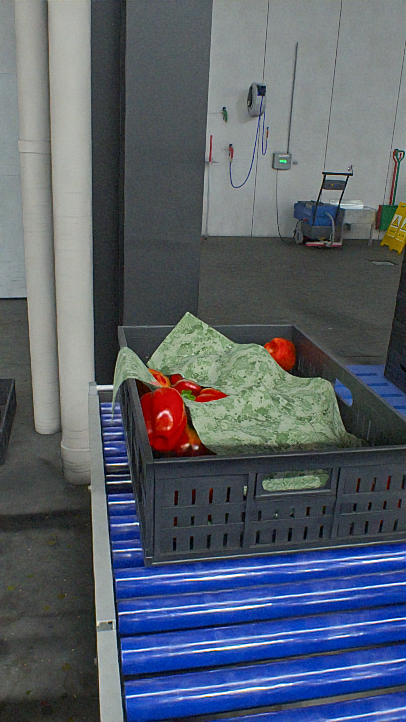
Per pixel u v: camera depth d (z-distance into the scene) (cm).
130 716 60.3
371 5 766.8
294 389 120.0
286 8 749.9
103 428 119.4
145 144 203.8
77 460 248.0
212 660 68.0
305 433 100.2
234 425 100.7
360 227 878.6
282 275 635.2
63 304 224.8
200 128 205.2
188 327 130.9
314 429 101.7
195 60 196.8
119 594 77.7
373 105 816.1
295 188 839.1
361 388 102.4
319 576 83.1
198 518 78.8
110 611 71.0
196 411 99.6
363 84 803.1
